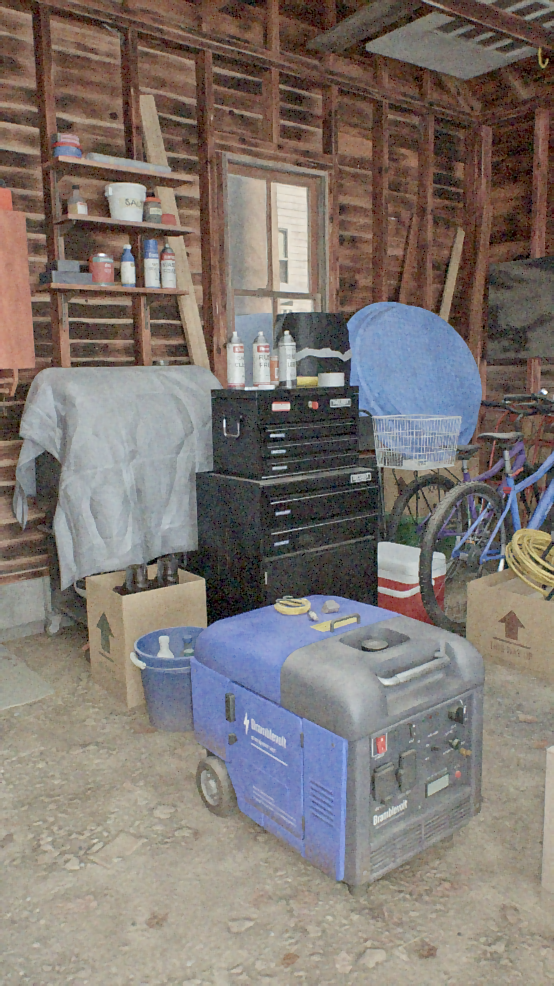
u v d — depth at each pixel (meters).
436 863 1.794
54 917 1.645
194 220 3.796
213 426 2.968
